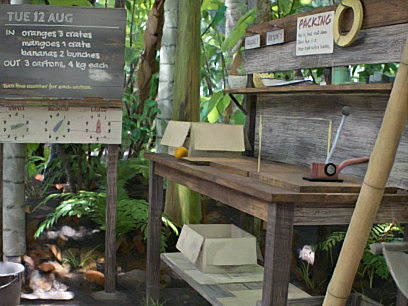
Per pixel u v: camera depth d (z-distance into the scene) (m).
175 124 3.107
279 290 1.880
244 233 3.147
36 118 3.140
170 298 3.481
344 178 2.139
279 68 2.945
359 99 2.382
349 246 1.459
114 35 3.200
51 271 3.566
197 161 2.609
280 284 1.878
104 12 3.164
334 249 4.133
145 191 4.844
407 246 1.370
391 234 4.272
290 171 2.300
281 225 1.848
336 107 2.553
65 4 5.055
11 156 3.545
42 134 3.163
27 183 5.337
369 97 2.314
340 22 2.341
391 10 2.056
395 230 4.332
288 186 1.913
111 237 3.378
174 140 3.030
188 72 3.934
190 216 4.032
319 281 3.871
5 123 3.094
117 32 3.203
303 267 4.016
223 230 3.333
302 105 2.843
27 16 3.044
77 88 3.187
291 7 5.630
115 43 3.209
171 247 3.923
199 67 3.978
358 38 2.275
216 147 2.909
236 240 2.973
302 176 2.128
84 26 3.144
